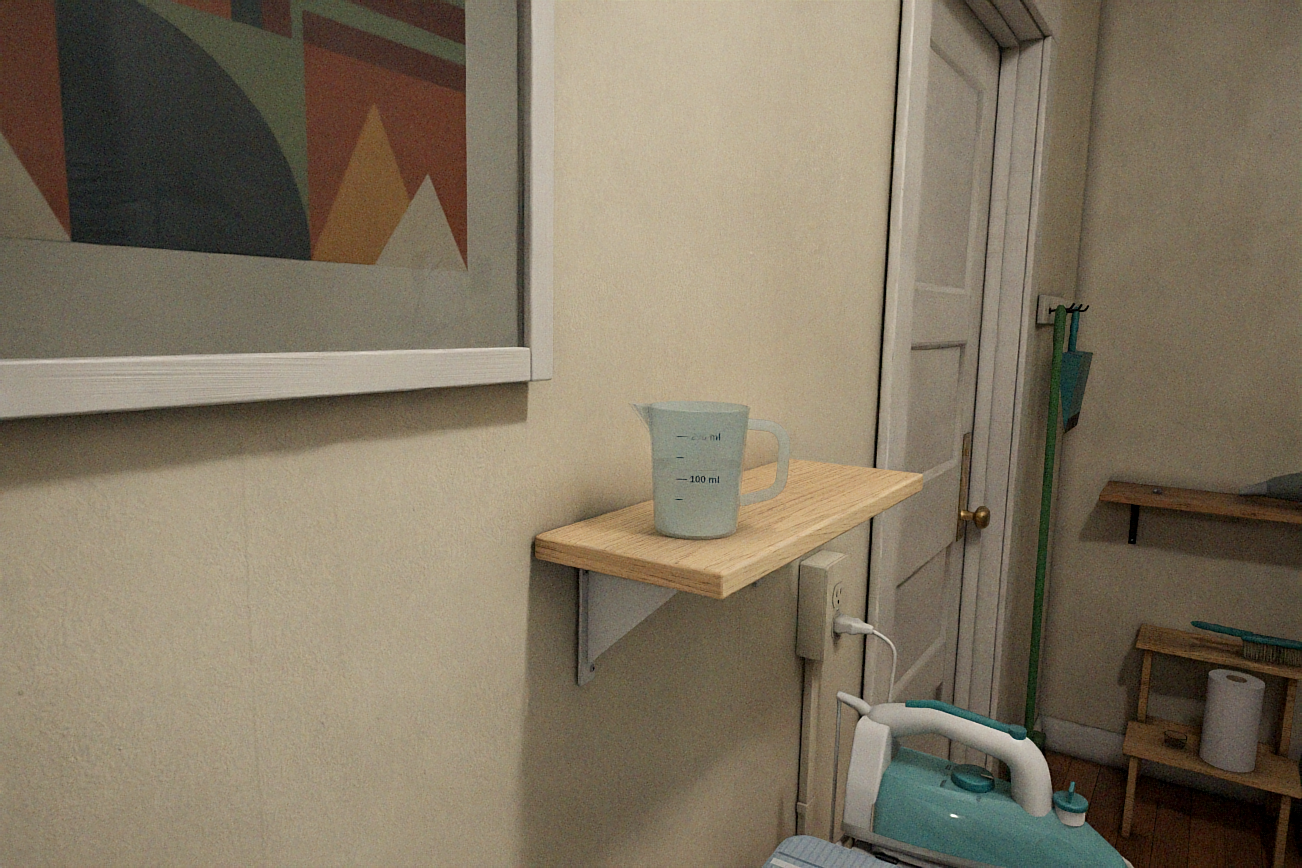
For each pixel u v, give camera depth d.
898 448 1.228
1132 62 2.521
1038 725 2.824
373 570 0.488
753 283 0.847
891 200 1.149
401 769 0.521
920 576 1.823
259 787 0.441
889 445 1.192
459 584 0.547
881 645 1.250
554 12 0.570
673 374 0.738
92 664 0.367
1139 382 2.603
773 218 0.870
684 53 0.705
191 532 0.398
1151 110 2.509
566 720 0.657
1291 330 2.388
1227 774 2.239
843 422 1.092
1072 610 2.778
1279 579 2.466
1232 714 2.233
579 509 0.645
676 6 0.688
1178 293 2.523
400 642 0.510
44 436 0.344
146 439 0.377
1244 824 2.447
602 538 0.592
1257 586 2.497
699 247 0.754
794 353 0.945
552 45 0.540
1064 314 2.162
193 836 0.413
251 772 0.436
